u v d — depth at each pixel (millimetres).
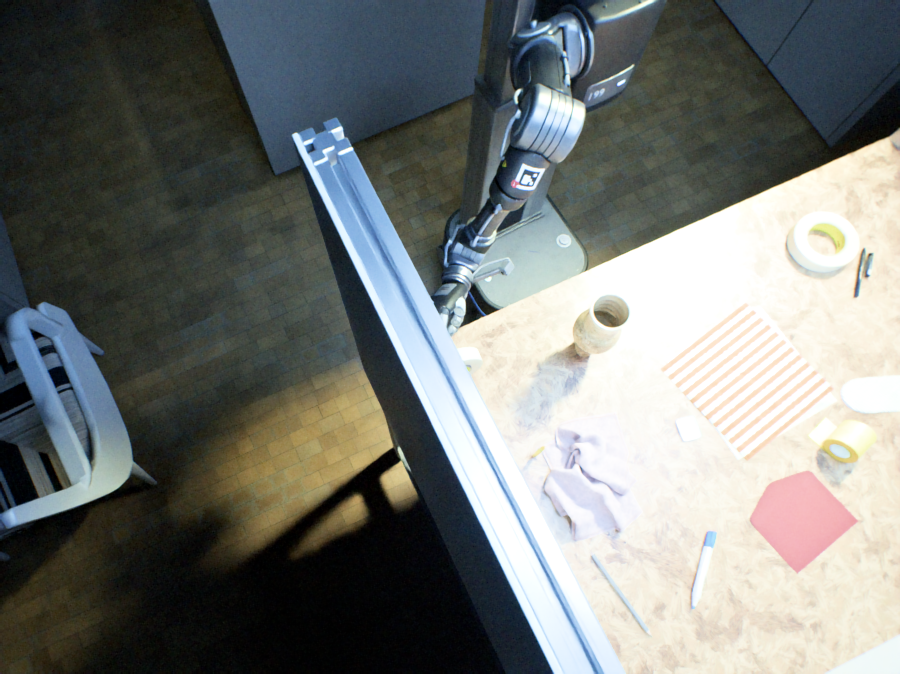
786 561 1023
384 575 1820
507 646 682
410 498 1879
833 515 1039
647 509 1057
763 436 1080
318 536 1859
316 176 494
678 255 1185
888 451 1066
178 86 2343
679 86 2248
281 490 1902
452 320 1015
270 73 1781
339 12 1695
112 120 2312
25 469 1597
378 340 558
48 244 2177
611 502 1035
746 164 2148
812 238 1183
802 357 1117
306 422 1958
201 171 2234
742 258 1177
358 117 2106
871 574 1013
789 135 2172
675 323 1147
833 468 1062
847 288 1152
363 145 2235
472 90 2234
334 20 1712
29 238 2187
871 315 1135
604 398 1113
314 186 505
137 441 1964
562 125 811
